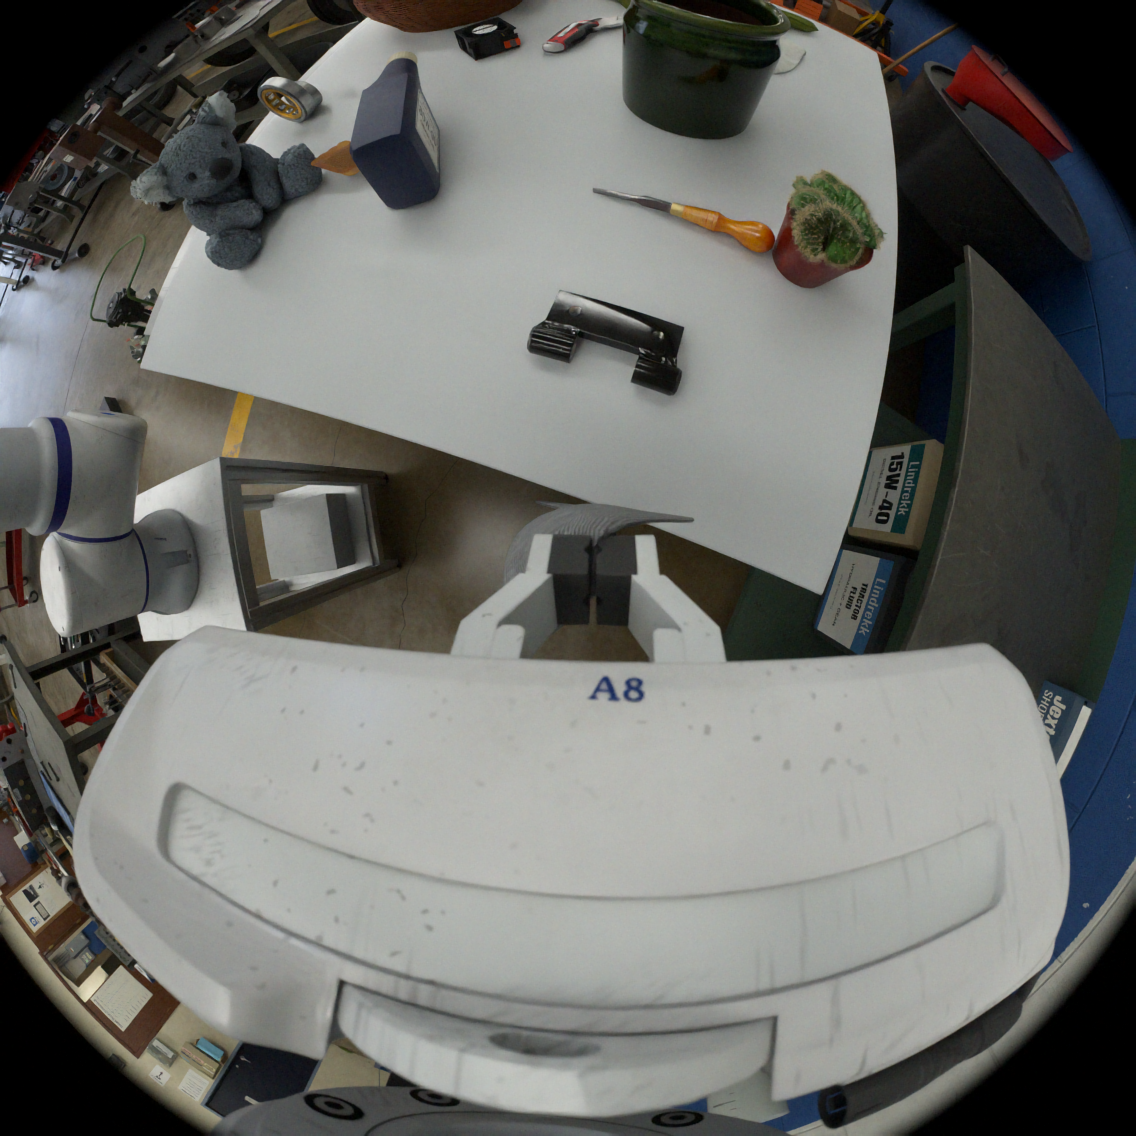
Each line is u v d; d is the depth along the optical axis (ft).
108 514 1.230
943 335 3.044
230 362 1.161
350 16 2.411
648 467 1.128
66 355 4.218
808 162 0.907
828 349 1.032
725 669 0.219
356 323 1.119
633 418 1.112
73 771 2.002
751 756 0.177
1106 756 0.691
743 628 3.240
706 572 4.014
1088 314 0.922
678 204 0.950
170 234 3.757
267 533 3.418
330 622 4.370
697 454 1.113
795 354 1.046
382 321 1.114
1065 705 0.950
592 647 4.193
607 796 0.171
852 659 0.212
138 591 1.528
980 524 1.107
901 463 2.404
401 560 4.207
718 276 1.029
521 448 1.144
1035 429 1.006
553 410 1.124
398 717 0.206
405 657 0.239
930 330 1.507
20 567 4.426
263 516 3.399
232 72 2.102
